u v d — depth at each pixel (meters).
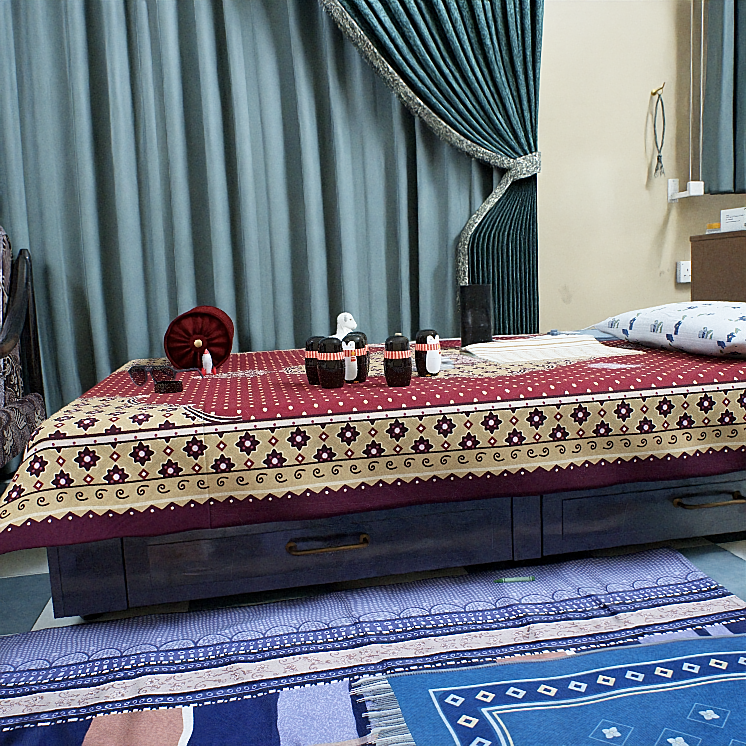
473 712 1.040
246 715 1.064
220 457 1.307
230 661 1.222
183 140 2.432
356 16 2.379
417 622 1.329
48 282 2.394
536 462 1.420
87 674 1.206
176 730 1.035
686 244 2.918
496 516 1.489
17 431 2.008
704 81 2.849
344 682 1.140
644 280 2.901
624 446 1.459
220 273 2.486
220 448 1.307
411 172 2.620
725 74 2.651
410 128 2.600
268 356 2.267
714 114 2.714
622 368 1.619
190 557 1.373
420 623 1.324
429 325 2.669
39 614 1.443
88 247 2.387
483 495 1.411
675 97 2.834
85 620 1.406
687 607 1.340
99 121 2.402
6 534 1.188
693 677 1.102
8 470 2.414
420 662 1.187
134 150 2.423
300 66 2.454
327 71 2.484
